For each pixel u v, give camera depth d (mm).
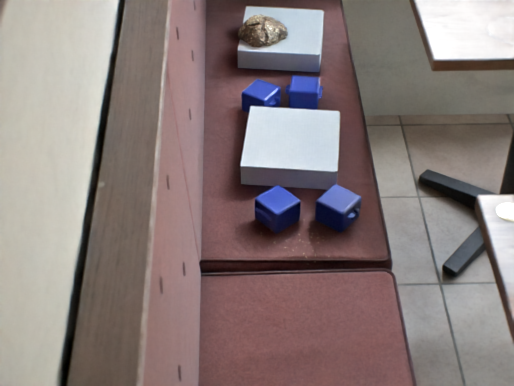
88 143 1171
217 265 1836
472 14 1967
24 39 815
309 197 1978
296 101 2191
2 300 723
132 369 940
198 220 1852
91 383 927
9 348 743
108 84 1372
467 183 2649
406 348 1676
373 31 2777
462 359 2236
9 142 754
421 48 2819
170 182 1420
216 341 1682
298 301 1756
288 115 2106
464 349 2259
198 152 1973
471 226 2585
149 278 1049
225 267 1836
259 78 2311
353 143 2117
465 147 2850
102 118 1302
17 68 786
